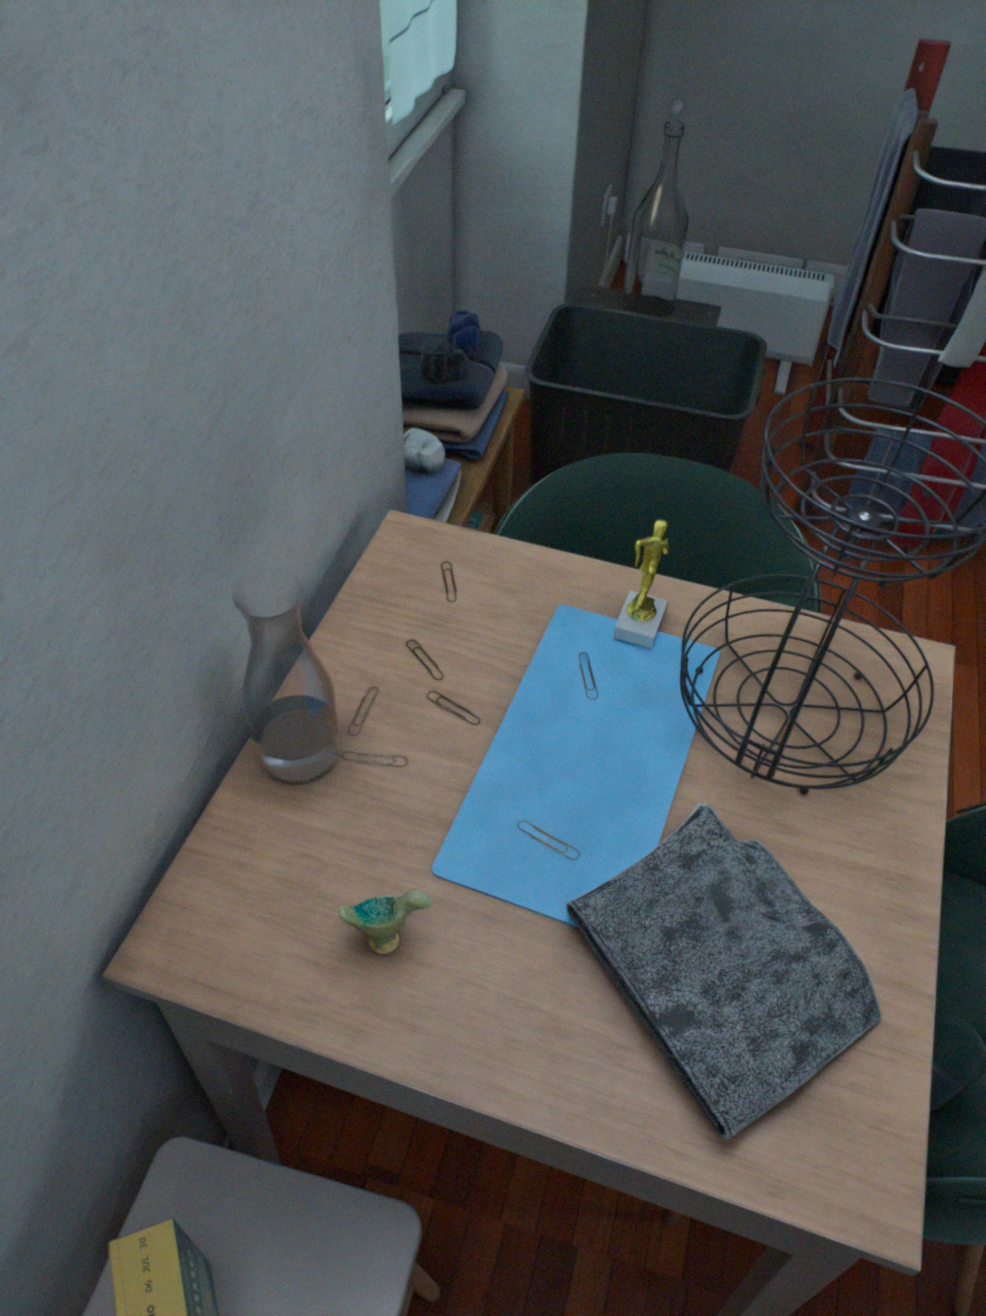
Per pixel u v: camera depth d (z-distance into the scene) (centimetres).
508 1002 101.0
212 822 113.8
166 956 103.4
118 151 77.5
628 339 247.1
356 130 118.5
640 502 159.3
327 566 141.4
